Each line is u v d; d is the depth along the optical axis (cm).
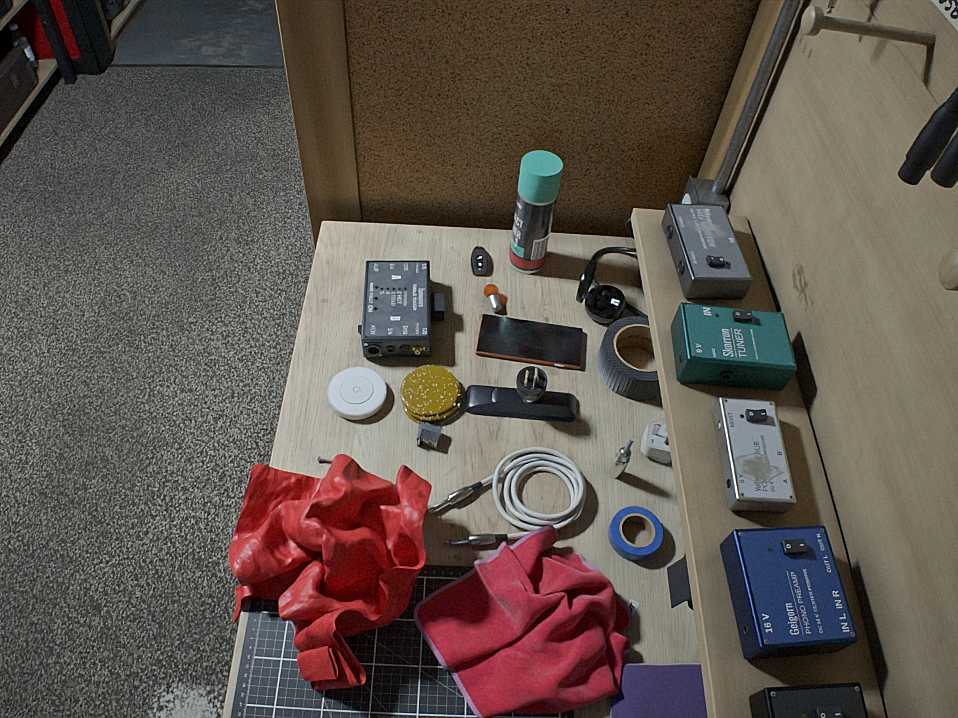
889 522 56.5
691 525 63.1
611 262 110.7
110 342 200.6
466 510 84.2
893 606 54.8
